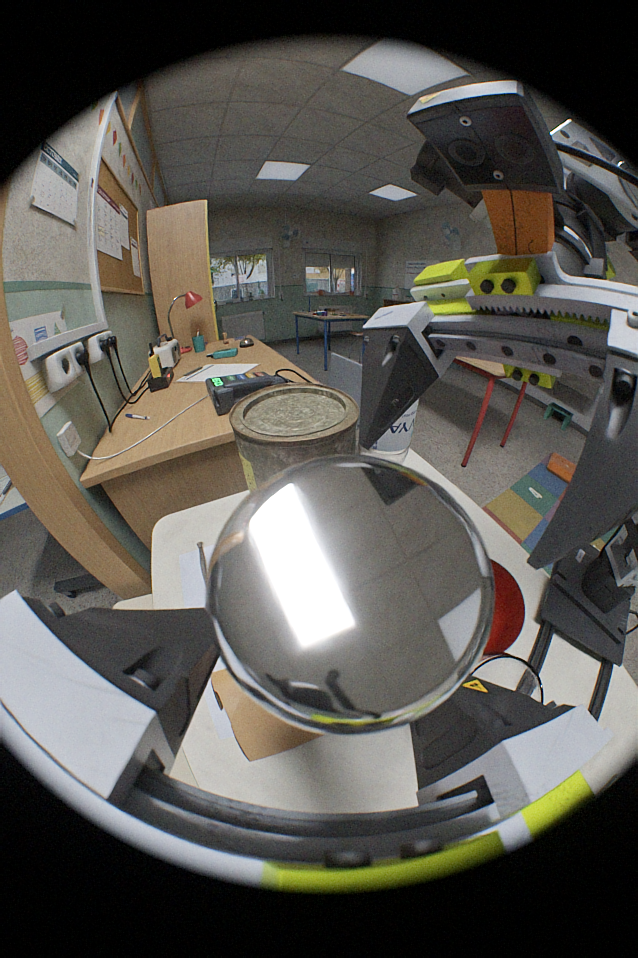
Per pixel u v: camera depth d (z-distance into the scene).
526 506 1.252
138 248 0.835
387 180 1.908
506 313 0.077
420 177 0.080
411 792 0.097
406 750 0.148
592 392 1.586
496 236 0.058
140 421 0.588
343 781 0.121
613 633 0.151
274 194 2.409
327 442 0.236
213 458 0.559
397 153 1.202
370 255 4.279
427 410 2.257
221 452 0.561
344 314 3.032
